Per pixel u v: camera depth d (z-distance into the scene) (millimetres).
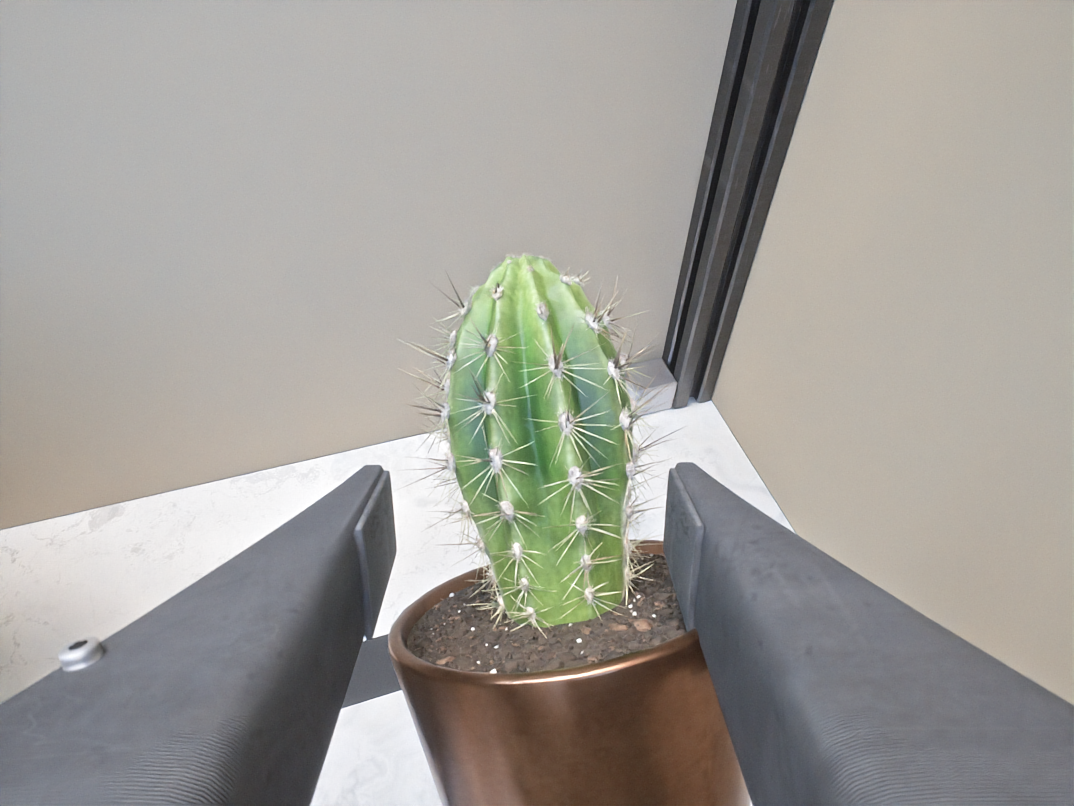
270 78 277
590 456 123
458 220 352
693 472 118
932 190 268
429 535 413
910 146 274
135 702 66
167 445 402
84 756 60
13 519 407
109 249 308
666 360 475
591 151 346
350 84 288
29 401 352
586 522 118
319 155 306
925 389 294
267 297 350
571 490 111
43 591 386
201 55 265
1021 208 235
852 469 353
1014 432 257
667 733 105
